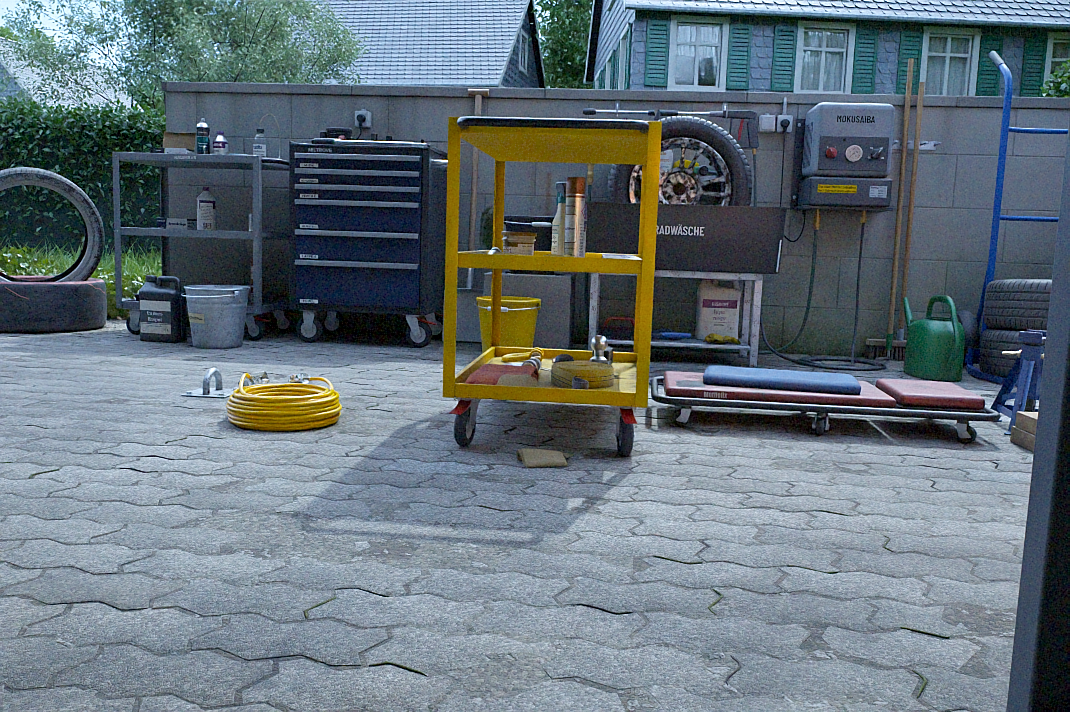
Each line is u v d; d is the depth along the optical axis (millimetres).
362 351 4020
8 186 4303
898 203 4283
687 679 1104
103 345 3931
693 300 4512
